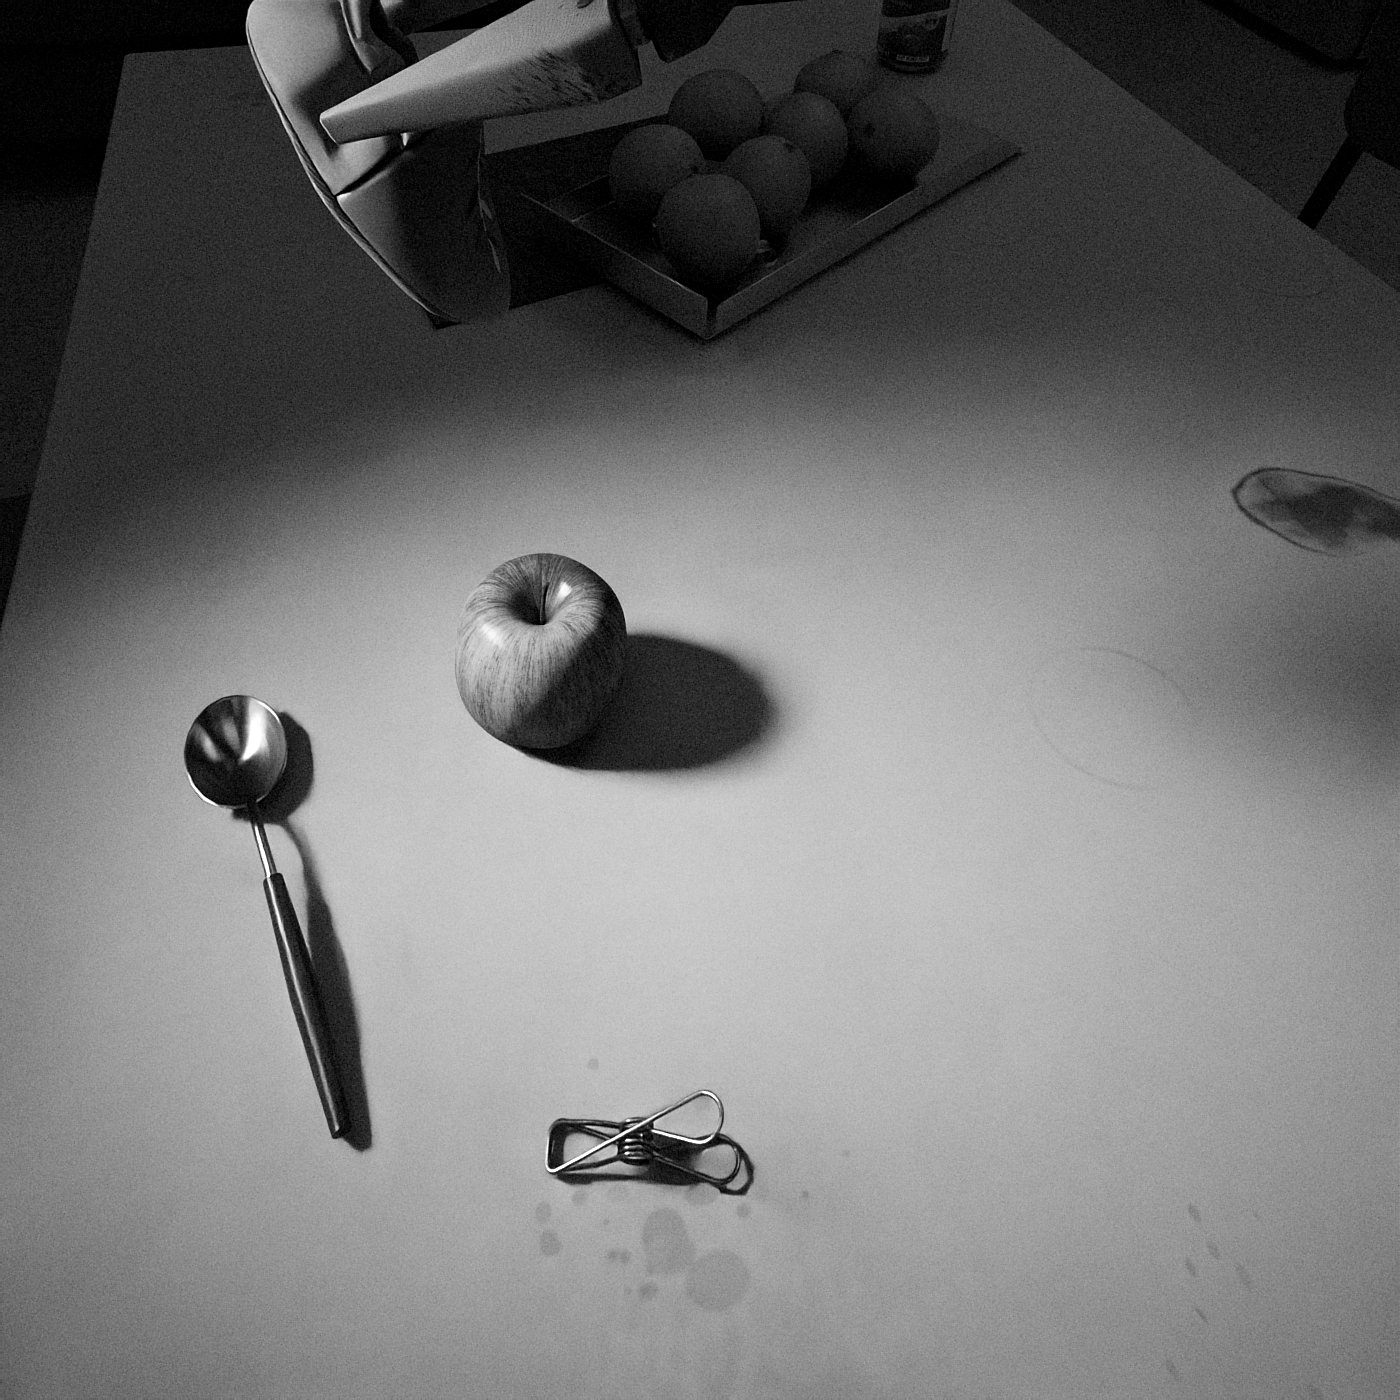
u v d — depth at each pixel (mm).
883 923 442
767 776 489
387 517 602
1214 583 577
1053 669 535
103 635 541
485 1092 396
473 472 629
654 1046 408
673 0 291
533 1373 347
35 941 435
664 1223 370
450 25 2248
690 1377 346
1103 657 541
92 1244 371
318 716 508
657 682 524
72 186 2331
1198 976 431
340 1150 384
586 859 459
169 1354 354
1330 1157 394
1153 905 451
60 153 2433
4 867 457
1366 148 1205
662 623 550
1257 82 2801
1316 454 653
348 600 559
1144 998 425
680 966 429
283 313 741
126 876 453
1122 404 684
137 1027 413
